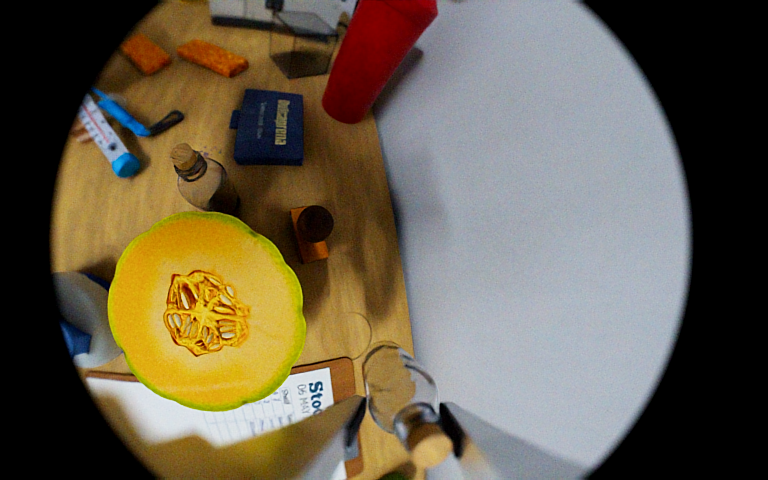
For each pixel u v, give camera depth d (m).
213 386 0.076
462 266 0.180
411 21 0.105
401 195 0.263
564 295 0.094
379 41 0.126
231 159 0.165
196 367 0.074
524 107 0.101
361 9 0.103
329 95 0.206
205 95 0.151
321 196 0.212
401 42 0.128
